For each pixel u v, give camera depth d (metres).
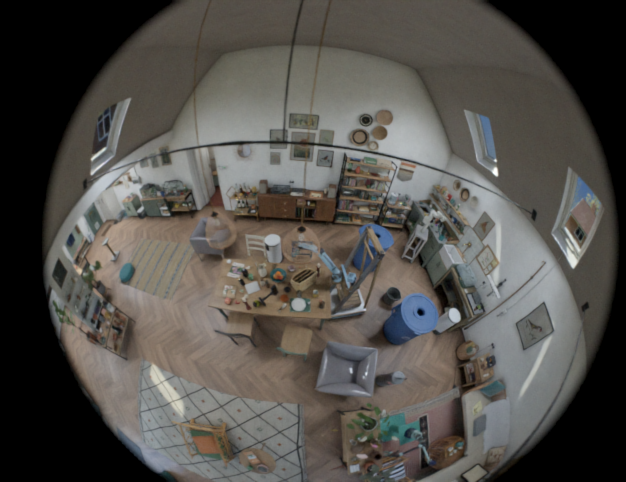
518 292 1.844
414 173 4.208
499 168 2.029
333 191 4.194
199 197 4.461
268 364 2.337
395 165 3.779
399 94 2.782
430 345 2.822
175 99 1.887
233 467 0.777
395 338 2.677
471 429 1.117
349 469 0.874
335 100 2.953
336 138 3.587
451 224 3.913
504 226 2.304
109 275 2.259
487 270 2.679
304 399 2.025
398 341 2.690
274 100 2.851
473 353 2.356
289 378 2.237
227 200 4.547
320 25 1.095
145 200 3.578
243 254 3.778
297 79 2.562
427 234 3.836
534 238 1.604
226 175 4.000
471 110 1.796
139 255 3.041
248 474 0.748
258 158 3.795
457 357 2.603
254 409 1.744
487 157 2.464
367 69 2.417
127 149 1.495
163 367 1.672
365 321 3.118
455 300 3.272
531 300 1.520
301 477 0.920
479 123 2.028
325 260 2.491
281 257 3.787
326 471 1.068
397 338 2.638
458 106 2.063
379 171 4.080
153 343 1.883
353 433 1.303
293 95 2.818
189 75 1.587
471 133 2.287
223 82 2.303
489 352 2.119
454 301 3.207
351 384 1.819
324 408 1.952
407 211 5.115
